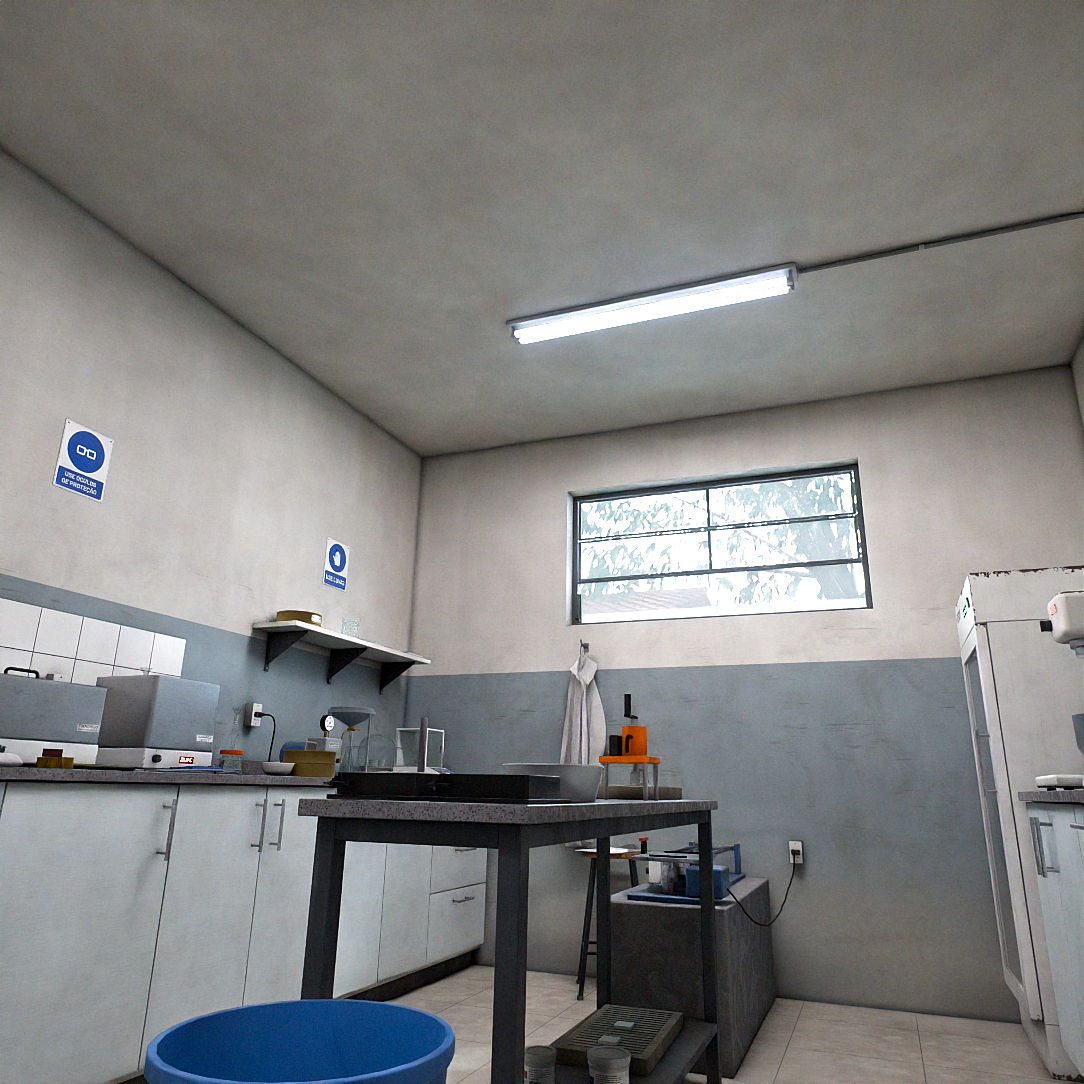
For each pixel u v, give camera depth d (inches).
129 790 90.51
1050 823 95.77
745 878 147.79
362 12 87.95
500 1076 48.25
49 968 80.10
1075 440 151.73
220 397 141.78
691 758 161.23
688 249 125.24
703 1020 102.29
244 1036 48.15
